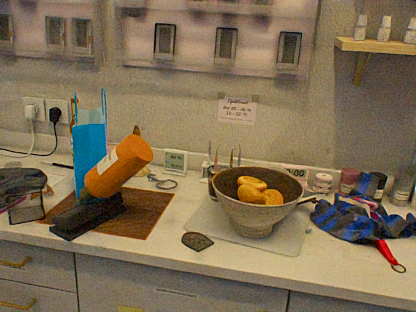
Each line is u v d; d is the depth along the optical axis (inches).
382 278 32.28
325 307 32.42
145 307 36.31
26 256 37.06
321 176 45.89
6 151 53.90
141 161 34.59
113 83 49.98
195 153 50.58
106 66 49.38
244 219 34.58
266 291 33.03
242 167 40.48
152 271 34.70
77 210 36.14
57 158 52.54
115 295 36.53
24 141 54.91
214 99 48.08
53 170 48.83
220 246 35.31
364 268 33.42
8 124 55.22
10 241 36.81
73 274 36.67
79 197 38.43
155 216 39.49
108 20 47.31
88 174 36.51
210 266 32.76
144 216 39.40
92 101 51.42
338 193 42.98
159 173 49.75
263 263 33.29
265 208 33.00
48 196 42.38
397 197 44.44
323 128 46.66
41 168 49.20
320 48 43.67
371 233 38.15
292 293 32.59
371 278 32.20
